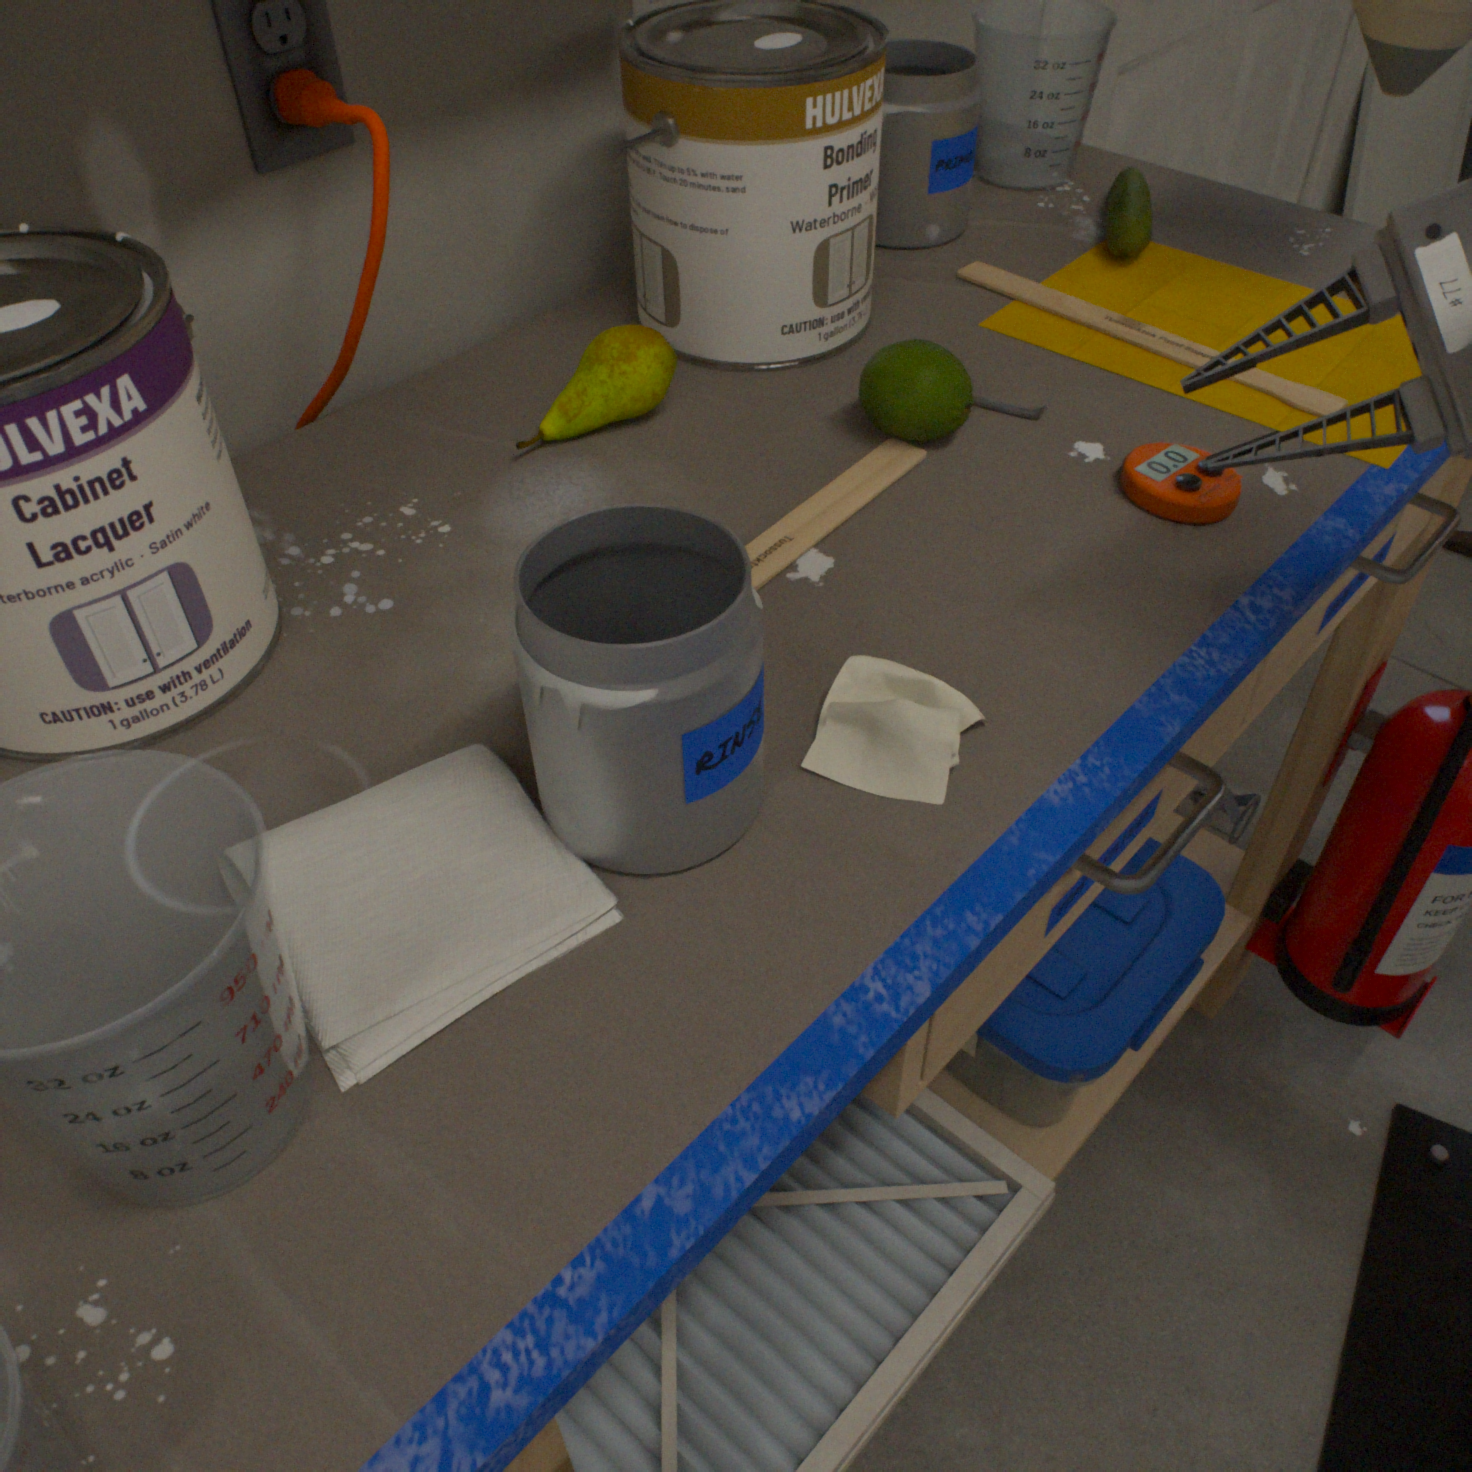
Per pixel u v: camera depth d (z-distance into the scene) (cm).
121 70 67.4
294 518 74.6
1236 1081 147.5
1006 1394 123.3
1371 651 112.2
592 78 90.7
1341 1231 134.5
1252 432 80.5
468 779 56.6
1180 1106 145.3
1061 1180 139.1
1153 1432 120.7
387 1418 39.5
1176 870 122.7
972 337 89.8
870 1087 65.4
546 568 52.2
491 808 55.8
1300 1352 125.7
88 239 57.7
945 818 57.3
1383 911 120.4
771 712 62.3
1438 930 123.5
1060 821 57.0
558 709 49.0
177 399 55.1
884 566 70.7
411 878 53.8
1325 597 84.1
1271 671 82.1
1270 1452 119.2
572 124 91.4
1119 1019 110.8
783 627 67.0
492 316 94.2
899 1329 106.0
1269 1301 129.4
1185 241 101.2
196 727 62.0
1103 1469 118.4
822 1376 103.1
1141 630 66.6
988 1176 114.9
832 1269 109.5
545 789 54.2
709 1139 46.1
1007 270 97.6
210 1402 39.8
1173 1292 130.2
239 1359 40.7
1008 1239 110.2
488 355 88.6
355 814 54.7
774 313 83.7
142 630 57.4
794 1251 111.0
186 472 56.4
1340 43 189.7
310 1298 42.2
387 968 50.9
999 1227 111.0
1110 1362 125.3
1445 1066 148.5
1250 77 172.5
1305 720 120.9
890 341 89.5
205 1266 42.9
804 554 71.5
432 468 78.3
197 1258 43.1
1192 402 83.2
